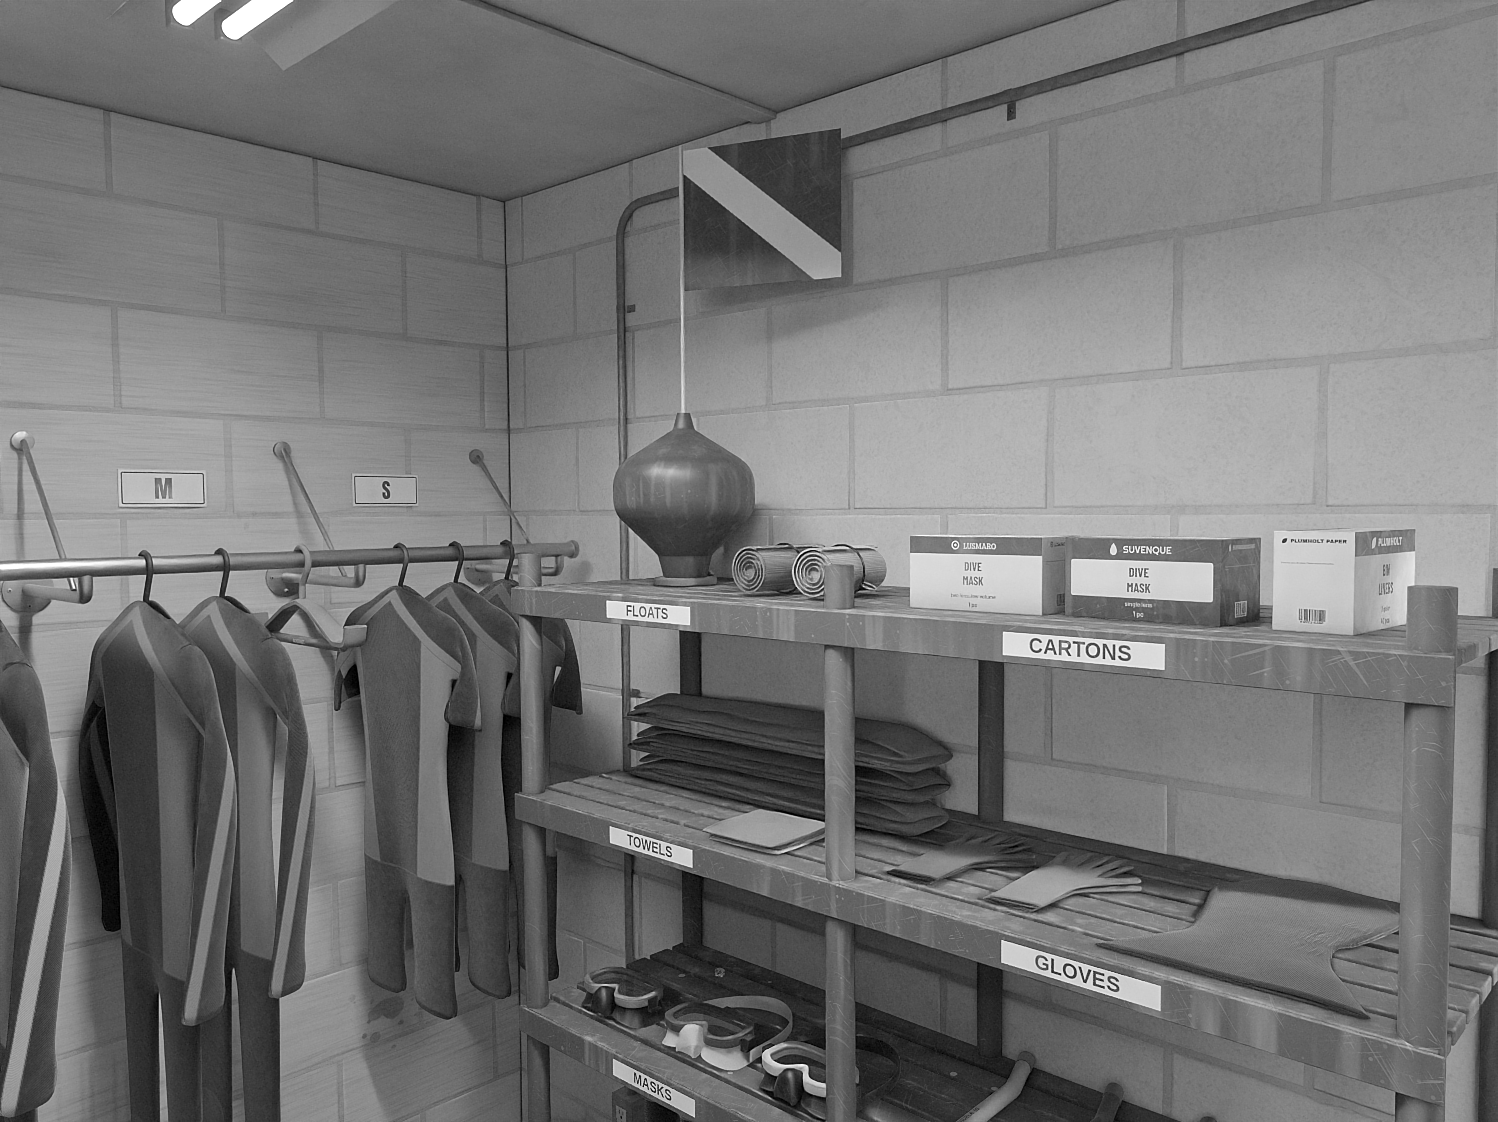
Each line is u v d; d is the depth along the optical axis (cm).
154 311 221.0
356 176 250.4
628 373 249.9
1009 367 185.1
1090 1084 180.9
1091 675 177.6
